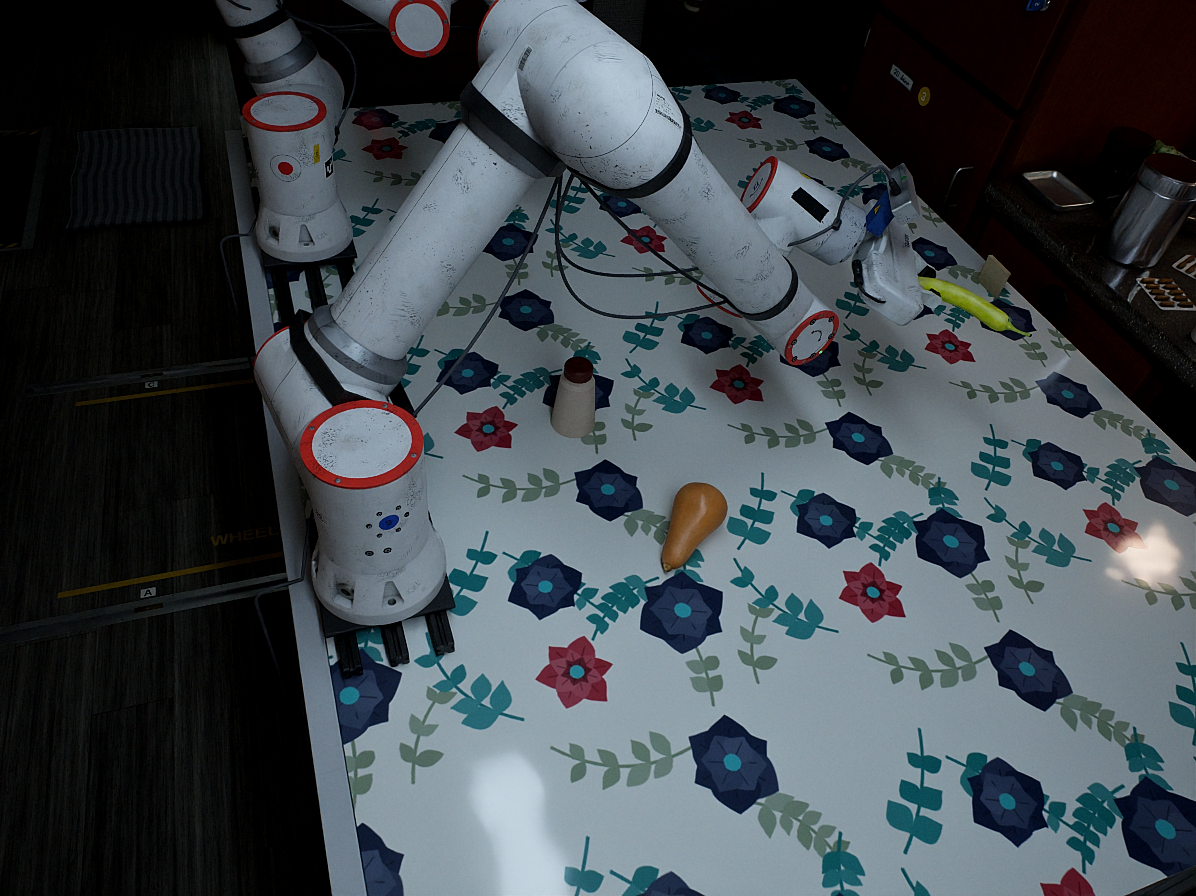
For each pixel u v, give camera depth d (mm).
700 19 3072
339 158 1655
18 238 2742
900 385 1364
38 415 2255
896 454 1259
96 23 3781
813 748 942
